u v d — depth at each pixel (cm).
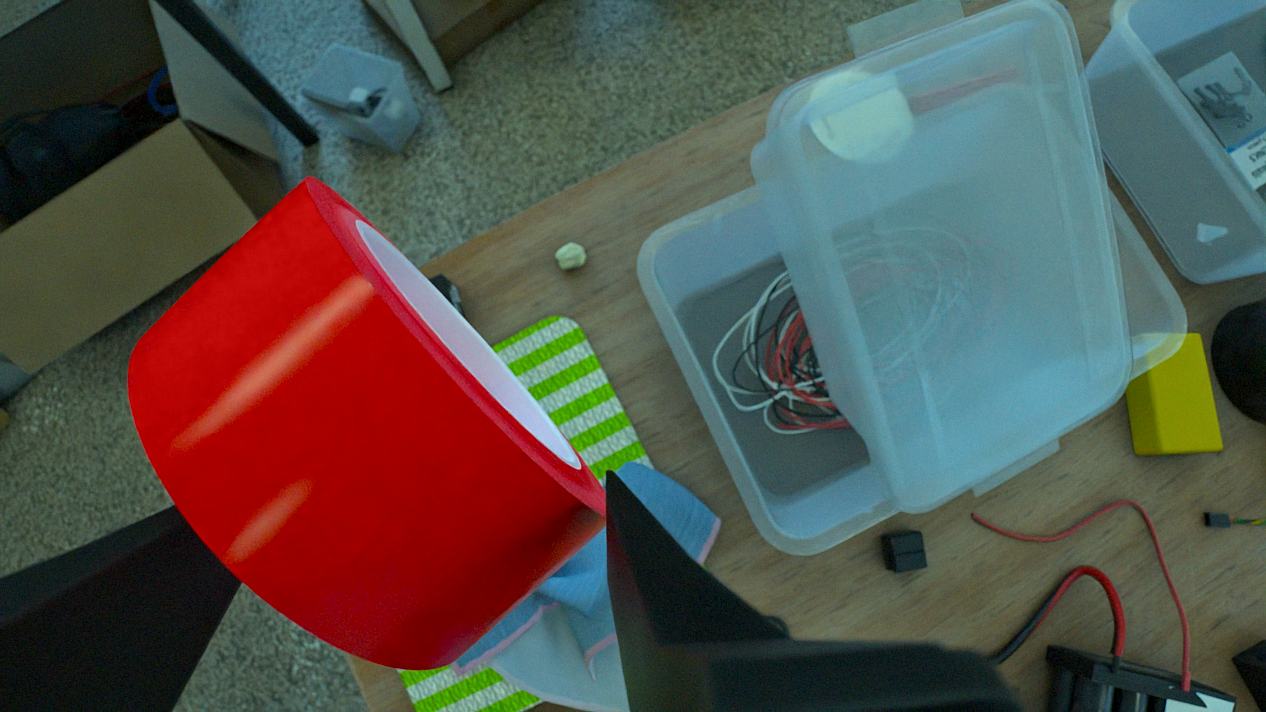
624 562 9.1
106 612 8.1
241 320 9.9
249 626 111.1
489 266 45.3
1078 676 33.3
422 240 125.3
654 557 8.9
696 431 41.6
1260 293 40.4
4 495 121.1
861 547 39.2
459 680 38.8
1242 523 37.2
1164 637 36.1
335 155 131.8
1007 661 36.8
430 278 42.2
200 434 9.4
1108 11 46.5
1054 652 35.8
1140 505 37.8
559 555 12.6
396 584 10.2
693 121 126.5
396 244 125.7
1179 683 31.4
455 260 45.6
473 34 130.7
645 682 7.9
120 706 8.3
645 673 7.9
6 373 120.5
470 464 10.1
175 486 9.3
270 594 9.5
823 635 38.2
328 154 132.0
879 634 37.9
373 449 9.6
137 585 8.6
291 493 9.4
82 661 7.7
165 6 87.2
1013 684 36.4
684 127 126.4
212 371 9.7
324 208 11.3
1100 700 31.8
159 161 97.0
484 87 132.3
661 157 46.1
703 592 8.0
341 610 10.0
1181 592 36.6
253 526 9.3
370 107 128.0
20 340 103.3
